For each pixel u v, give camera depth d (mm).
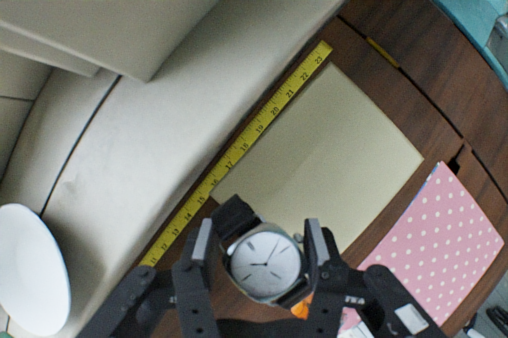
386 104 314
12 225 135
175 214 328
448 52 306
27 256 146
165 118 141
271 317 335
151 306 112
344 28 309
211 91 140
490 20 295
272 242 142
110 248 147
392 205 322
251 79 139
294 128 318
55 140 143
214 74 139
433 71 309
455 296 328
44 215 148
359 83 313
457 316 332
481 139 313
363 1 305
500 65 300
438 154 316
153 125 141
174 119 141
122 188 144
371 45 309
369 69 312
